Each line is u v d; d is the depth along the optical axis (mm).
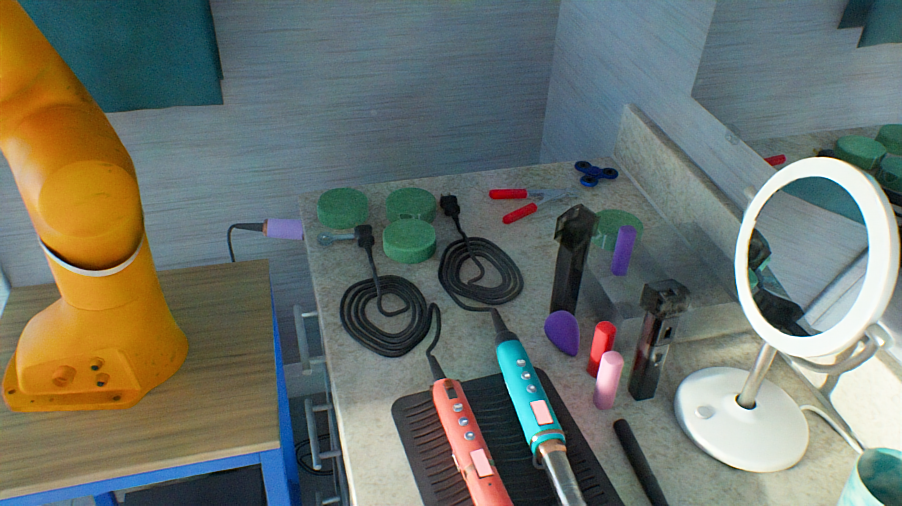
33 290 1150
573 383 866
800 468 788
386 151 1563
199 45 1236
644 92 1194
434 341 898
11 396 978
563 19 1458
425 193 1124
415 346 900
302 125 1475
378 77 1455
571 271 893
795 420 818
